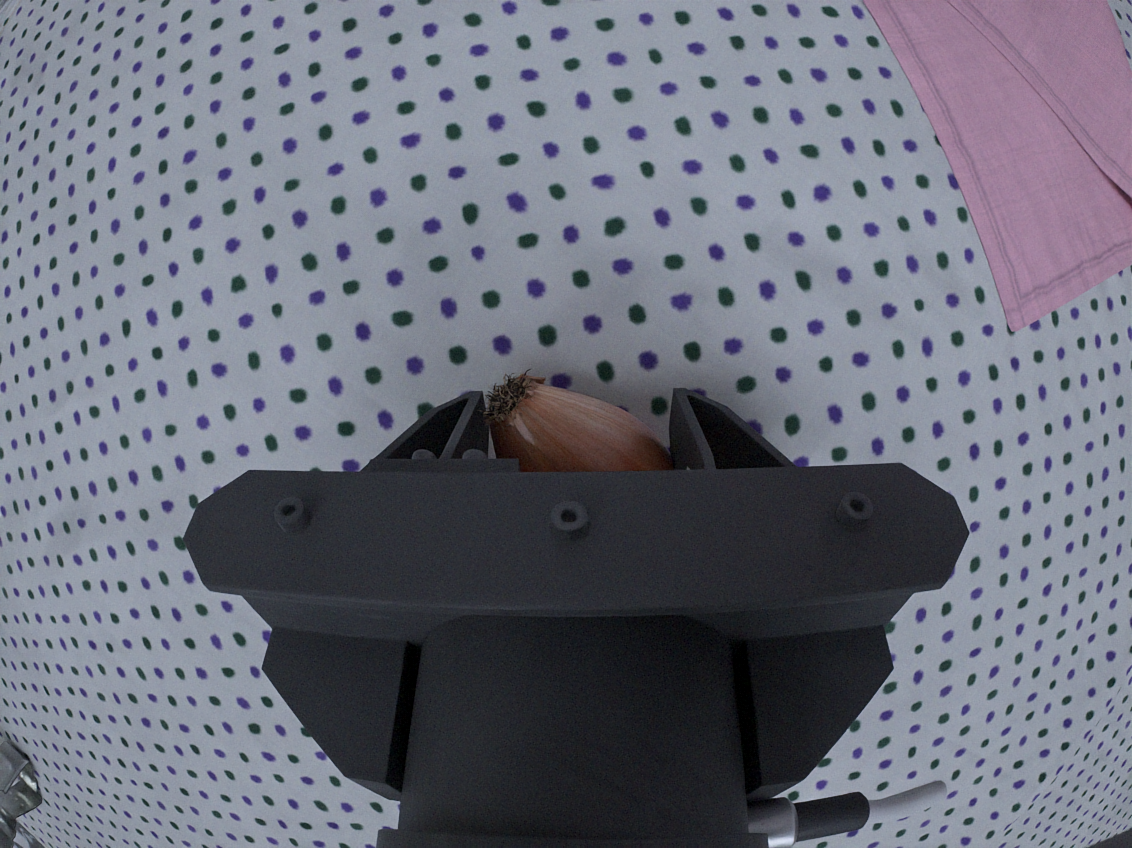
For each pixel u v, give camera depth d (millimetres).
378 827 195
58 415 181
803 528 70
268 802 196
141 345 176
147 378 177
